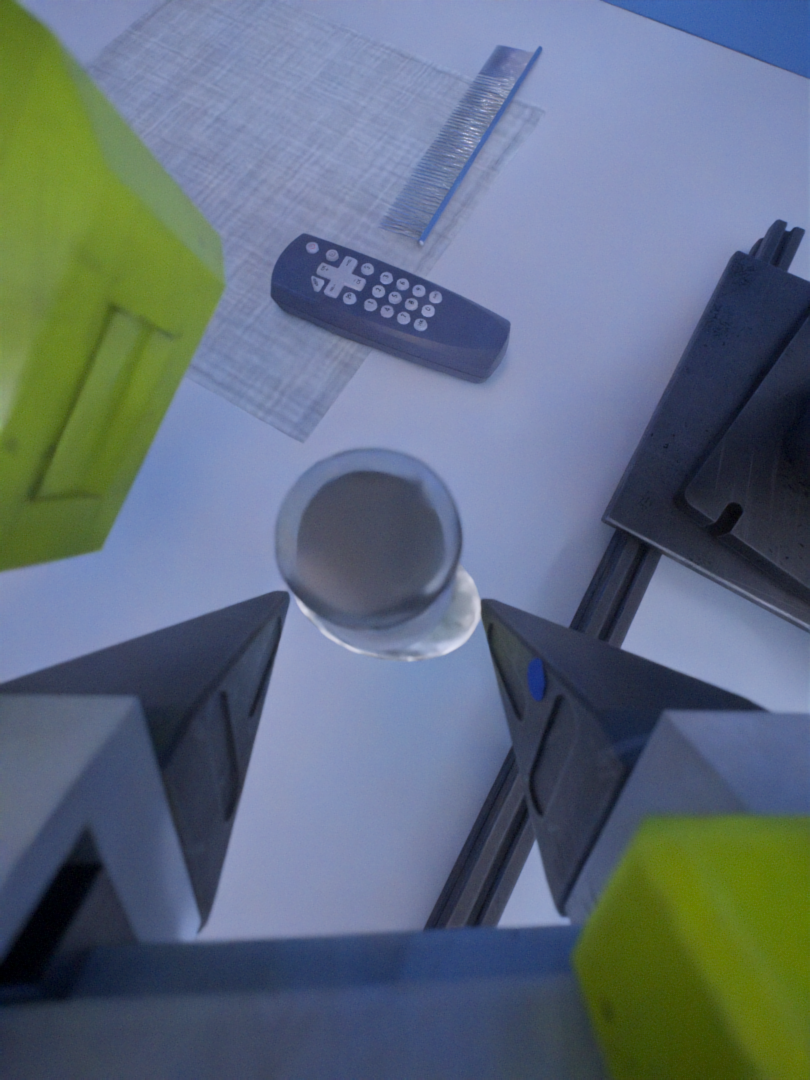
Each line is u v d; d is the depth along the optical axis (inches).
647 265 10.51
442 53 12.45
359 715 7.73
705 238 10.76
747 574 7.45
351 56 12.30
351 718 7.71
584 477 9.01
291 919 6.91
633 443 9.23
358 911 6.95
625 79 12.27
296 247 9.40
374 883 7.05
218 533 8.58
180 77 11.97
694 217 10.94
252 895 6.99
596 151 11.50
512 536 8.65
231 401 9.32
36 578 8.29
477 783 7.46
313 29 12.58
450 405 9.41
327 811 7.32
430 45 12.53
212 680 2.03
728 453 7.66
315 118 11.62
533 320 10.04
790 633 8.22
